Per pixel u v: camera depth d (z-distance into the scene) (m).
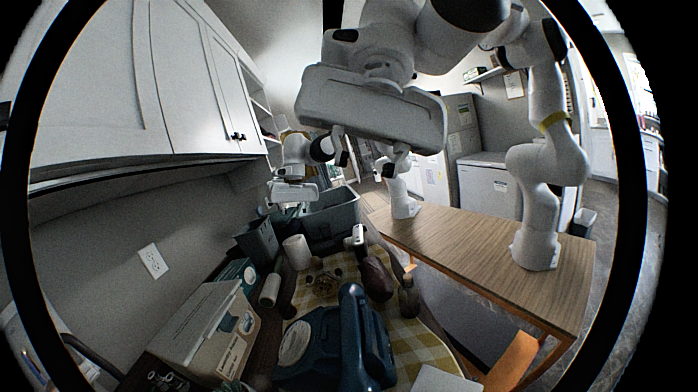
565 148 0.177
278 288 0.446
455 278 0.477
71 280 0.146
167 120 0.288
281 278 0.522
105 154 0.148
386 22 0.141
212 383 0.170
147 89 0.230
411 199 0.979
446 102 1.607
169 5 0.255
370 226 0.674
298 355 0.191
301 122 0.195
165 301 0.392
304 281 0.473
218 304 0.258
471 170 1.530
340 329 0.190
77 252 0.182
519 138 1.161
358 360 0.147
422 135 0.179
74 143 0.096
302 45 1.213
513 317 0.648
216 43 0.576
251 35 0.894
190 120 0.377
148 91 0.233
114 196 0.304
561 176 0.196
